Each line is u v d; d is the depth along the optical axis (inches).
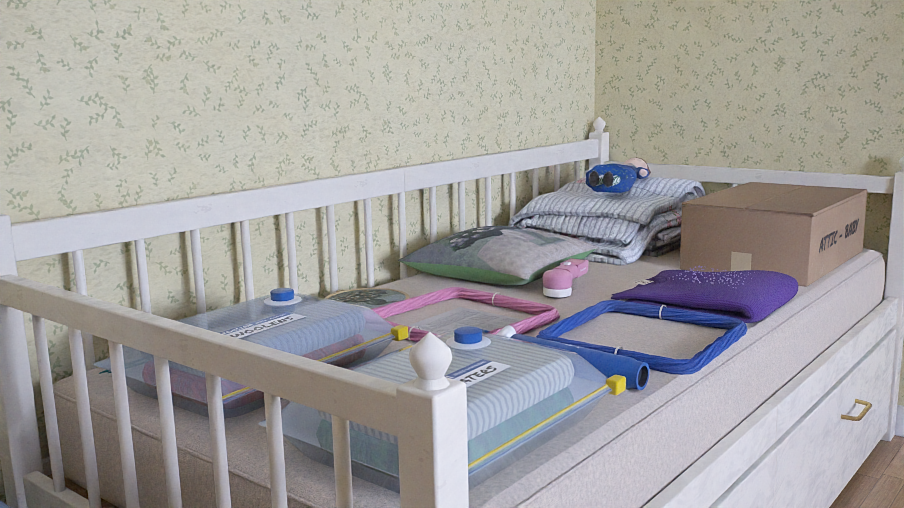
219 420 41.87
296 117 75.38
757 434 61.20
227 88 69.49
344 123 79.89
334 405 35.44
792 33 97.15
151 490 49.39
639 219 87.85
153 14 63.70
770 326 66.50
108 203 62.70
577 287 78.48
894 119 92.16
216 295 71.02
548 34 104.21
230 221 68.47
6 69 56.11
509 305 71.46
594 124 112.24
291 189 72.94
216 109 68.91
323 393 35.75
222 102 69.27
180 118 66.48
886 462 90.90
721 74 103.08
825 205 79.44
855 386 81.43
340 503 36.66
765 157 101.54
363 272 84.17
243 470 44.40
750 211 78.80
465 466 33.08
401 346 62.77
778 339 66.32
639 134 111.22
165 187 66.17
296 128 75.52
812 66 96.43
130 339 45.00
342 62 78.81
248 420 49.95
